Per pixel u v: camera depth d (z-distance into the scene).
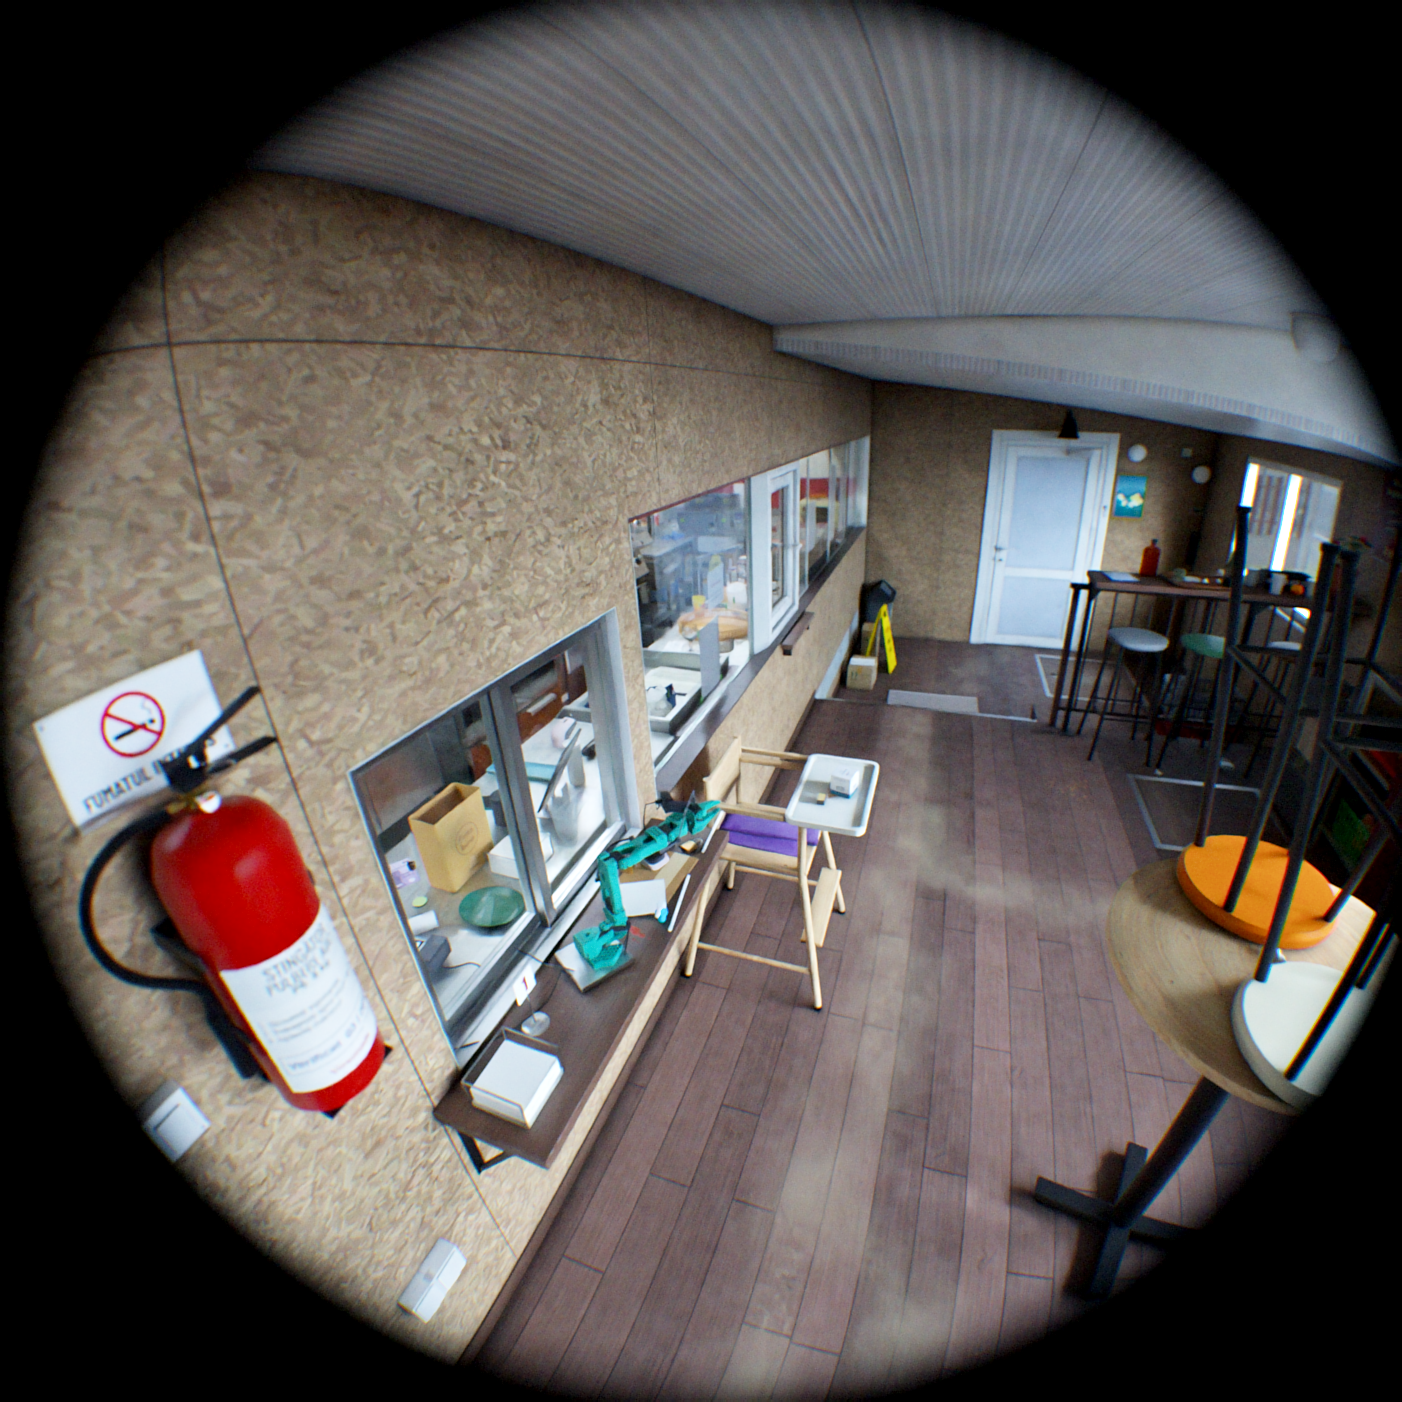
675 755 2.292
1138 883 1.220
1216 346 2.118
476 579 1.113
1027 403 5.503
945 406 5.753
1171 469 5.294
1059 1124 1.727
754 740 3.065
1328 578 0.764
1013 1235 1.455
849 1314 1.324
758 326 2.470
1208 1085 1.122
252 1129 0.745
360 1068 0.743
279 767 0.783
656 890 1.650
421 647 1.007
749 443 2.514
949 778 3.515
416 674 1.002
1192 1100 1.166
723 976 2.346
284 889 0.635
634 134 0.712
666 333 1.710
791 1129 1.795
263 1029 0.647
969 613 6.460
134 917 0.607
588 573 1.468
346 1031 0.720
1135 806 3.165
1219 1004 0.935
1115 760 3.588
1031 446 5.640
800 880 2.076
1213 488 5.127
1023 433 5.606
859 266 1.528
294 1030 0.662
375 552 0.898
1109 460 5.441
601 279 1.369
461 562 1.072
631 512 1.637
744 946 2.477
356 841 0.915
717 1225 1.550
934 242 1.279
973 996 2.194
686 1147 1.757
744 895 2.740
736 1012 2.196
